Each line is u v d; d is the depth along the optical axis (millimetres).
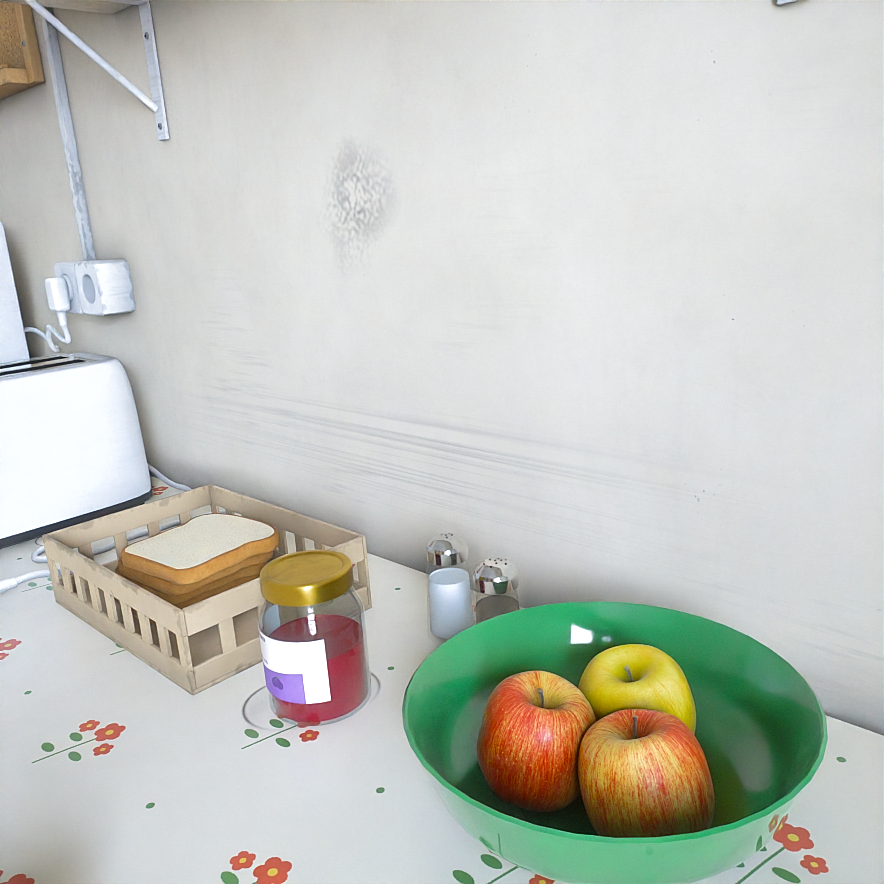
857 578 532
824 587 549
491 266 682
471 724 526
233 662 649
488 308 695
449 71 665
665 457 610
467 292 707
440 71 671
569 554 697
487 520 756
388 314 783
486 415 726
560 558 705
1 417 922
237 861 461
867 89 463
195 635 712
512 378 695
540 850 381
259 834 480
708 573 608
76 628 747
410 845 464
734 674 522
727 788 470
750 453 563
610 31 561
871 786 485
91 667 678
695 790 414
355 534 735
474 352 718
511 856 399
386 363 802
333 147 782
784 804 379
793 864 433
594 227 606
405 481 824
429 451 789
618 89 567
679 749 418
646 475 625
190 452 1127
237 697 621
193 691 627
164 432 1167
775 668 495
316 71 774
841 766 504
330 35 749
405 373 786
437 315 739
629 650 511
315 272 845
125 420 1030
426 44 675
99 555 914
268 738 569
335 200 798
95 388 994
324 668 566
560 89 598
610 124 578
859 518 522
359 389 840
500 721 463
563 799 461
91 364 997
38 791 531
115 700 628
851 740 526
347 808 496
